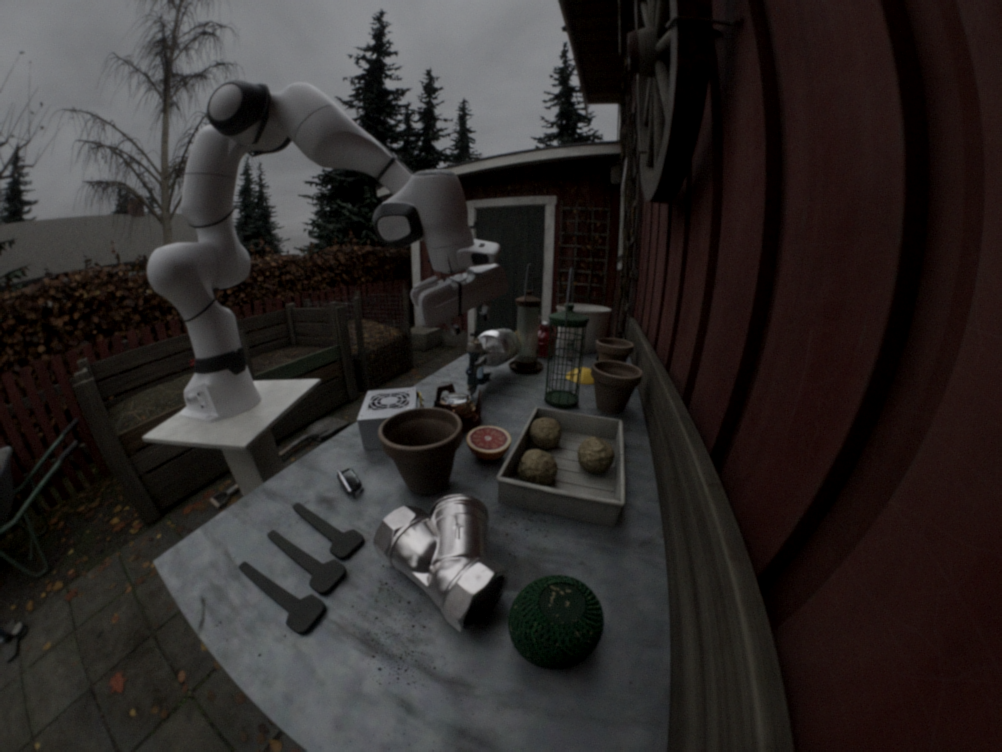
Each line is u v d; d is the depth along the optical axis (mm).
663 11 232
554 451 495
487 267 563
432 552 248
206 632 163
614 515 329
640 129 601
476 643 209
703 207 354
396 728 134
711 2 127
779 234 189
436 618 231
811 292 134
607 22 990
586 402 683
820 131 92
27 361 743
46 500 660
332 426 2125
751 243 219
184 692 398
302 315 2467
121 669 336
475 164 3065
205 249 416
